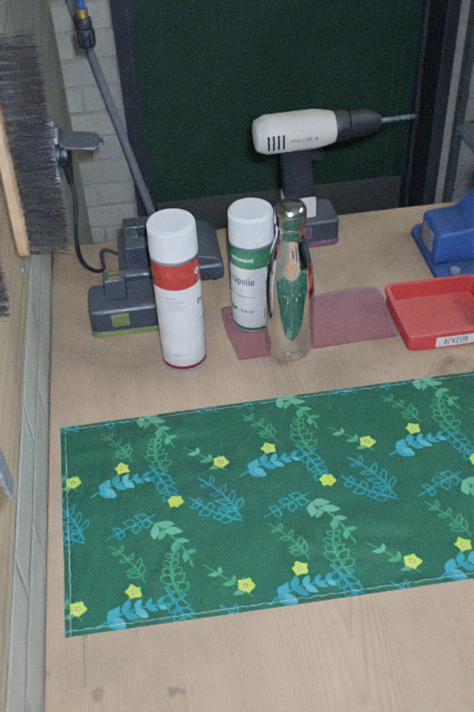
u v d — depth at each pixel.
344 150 2.759
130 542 1.037
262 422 1.176
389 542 1.022
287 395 1.214
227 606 0.967
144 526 1.054
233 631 0.945
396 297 1.347
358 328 1.312
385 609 0.957
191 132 2.641
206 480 1.104
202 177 2.750
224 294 1.392
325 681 0.898
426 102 2.586
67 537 1.046
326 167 2.791
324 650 0.923
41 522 1.035
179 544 1.032
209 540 1.034
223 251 1.481
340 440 1.145
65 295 1.407
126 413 1.200
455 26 2.363
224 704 0.884
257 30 2.461
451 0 2.314
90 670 0.918
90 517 1.067
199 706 0.883
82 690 0.901
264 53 2.509
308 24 2.471
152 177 2.724
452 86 2.495
